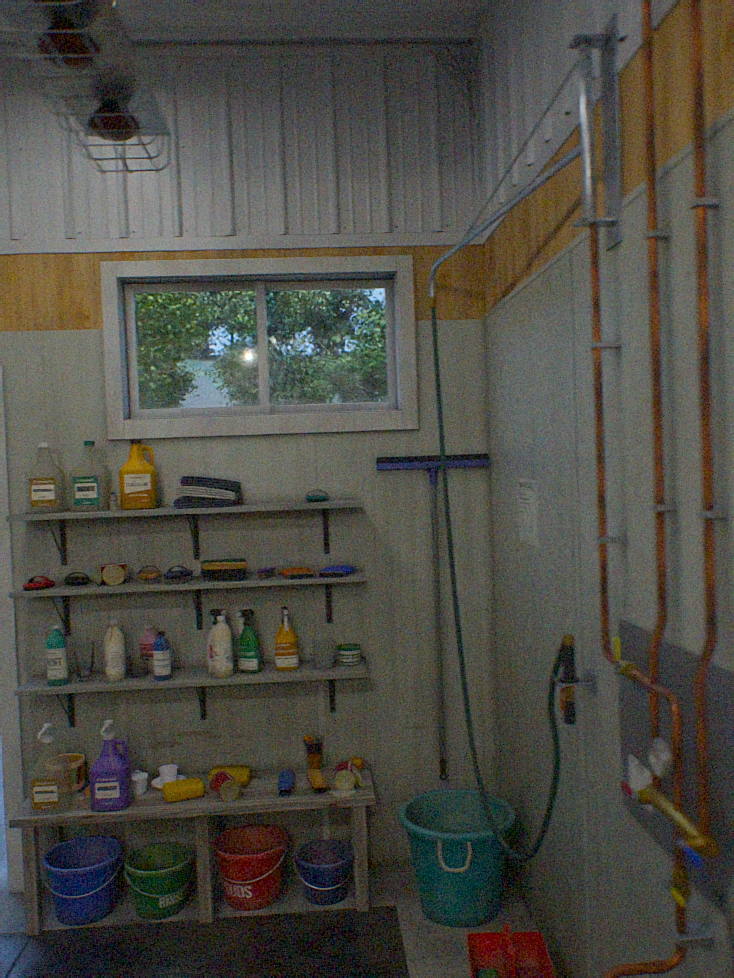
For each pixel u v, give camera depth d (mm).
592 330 2469
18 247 3789
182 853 3774
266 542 3901
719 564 1748
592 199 2237
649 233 1923
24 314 3806
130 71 1968
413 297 3893
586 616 2626
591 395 2500
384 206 3882
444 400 3937
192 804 3553
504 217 3494
